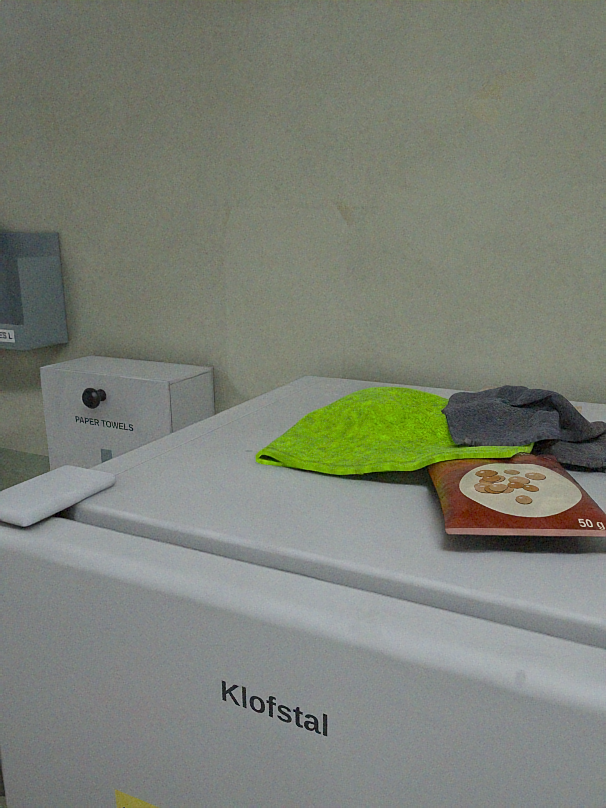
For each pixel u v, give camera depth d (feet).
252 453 2.263
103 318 4.123
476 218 3.026
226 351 3.778
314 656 1.352
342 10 3.084
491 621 1.328
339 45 3.125
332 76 3.171
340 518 1.754
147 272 3.898
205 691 1.510
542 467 1.738
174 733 1.585
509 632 1.282
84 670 1.680
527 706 1.170
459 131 2.976
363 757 1.353
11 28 3.939
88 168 3.919
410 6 2.952
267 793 1.494
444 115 2.989
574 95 2.752
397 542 1.619
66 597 1.649
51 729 1.795
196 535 1.699
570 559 1.532
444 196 3.066
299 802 1.458
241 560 1.652
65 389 3.812
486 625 1.305
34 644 1.746
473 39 2.871
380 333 3.349
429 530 1.682
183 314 3.852
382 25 3.021
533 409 2.203
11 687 1.833
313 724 1.390
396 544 1.609
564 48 2.731
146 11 3.527
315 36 3.165
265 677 1.422
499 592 1.397
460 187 3.026
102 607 1.599
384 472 2.079
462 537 1.643
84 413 3.789
